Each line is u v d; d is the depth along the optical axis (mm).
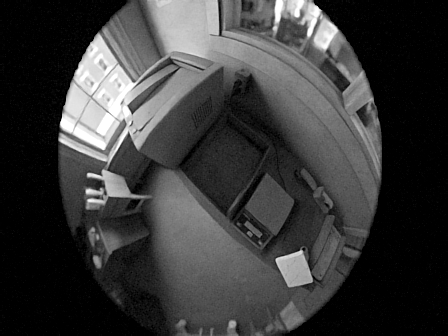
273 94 338
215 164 437
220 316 697
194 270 960
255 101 438
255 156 439
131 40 356
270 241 343
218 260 1000
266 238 322
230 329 512
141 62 539
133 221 937
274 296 752
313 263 238
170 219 1155
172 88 284
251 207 335
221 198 399
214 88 323
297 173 405
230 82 458
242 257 998
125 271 848
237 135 469
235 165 432
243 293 828
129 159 1004
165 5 208
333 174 294
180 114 271
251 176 387
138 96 279
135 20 266
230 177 420
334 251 246
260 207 333
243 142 458
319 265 245
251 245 345
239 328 578
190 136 385
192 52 437
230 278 917
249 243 349
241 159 438
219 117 506
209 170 431
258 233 331
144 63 579
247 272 930
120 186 769
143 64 578
